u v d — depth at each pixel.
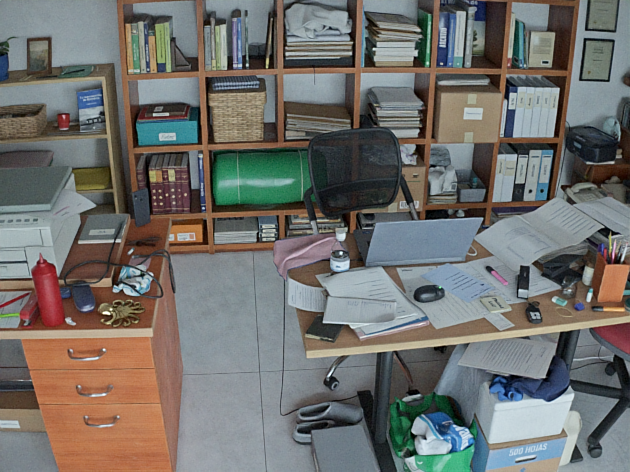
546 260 2.434
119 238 2.485
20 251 2.189
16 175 2.405
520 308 2.190
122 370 2.168
